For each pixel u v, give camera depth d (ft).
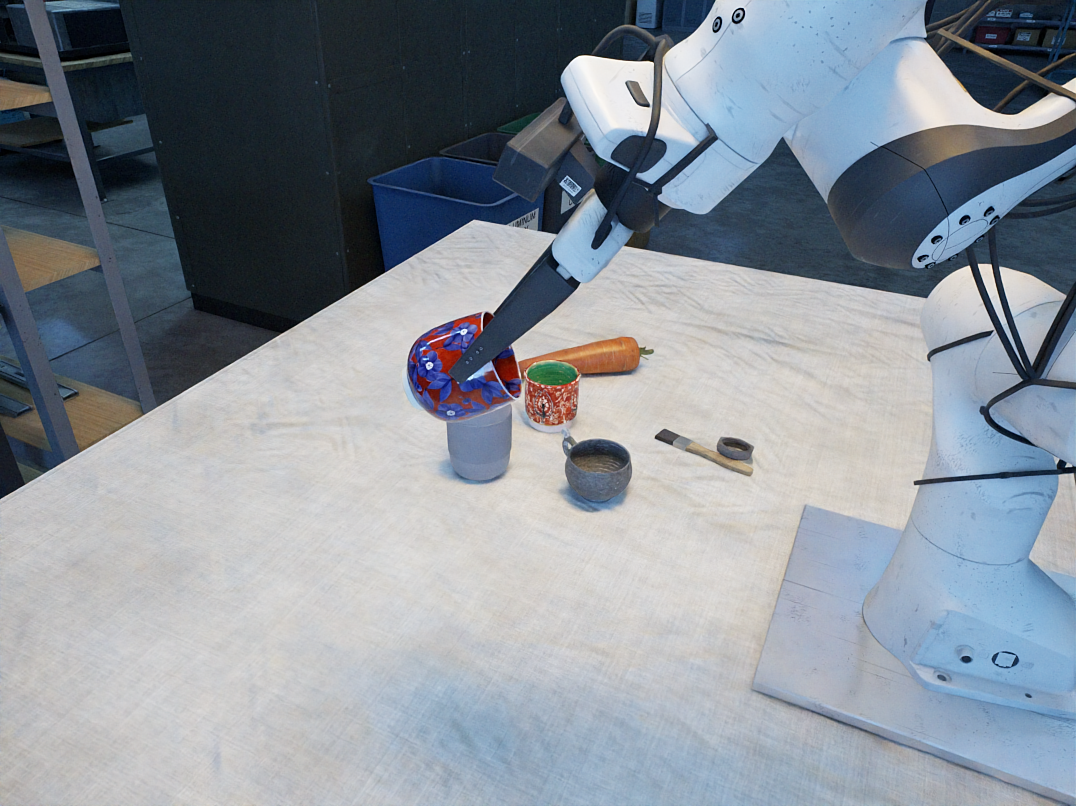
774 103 1.482
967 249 2.110
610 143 1.467
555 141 1.687
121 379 10.002
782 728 2.616
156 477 3.682
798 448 3.985
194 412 4.155
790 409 4.297
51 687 2.701
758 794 2.421
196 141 10.180
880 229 1.547
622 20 15.810
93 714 2.615
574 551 3.311
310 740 2.544
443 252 6.149
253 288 10.983
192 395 4.296
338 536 3.362
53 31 14.599
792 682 2.710
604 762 2.498
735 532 3.434
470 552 3.294
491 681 2.748
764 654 2.809
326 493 3.605
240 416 4.131
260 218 10.310
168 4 9.371
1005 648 2.636
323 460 3.819
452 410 2.067
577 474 3.466
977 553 2.534
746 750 2.545
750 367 4.686
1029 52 35.041
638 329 5.084
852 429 4.142
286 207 10.023
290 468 3.760
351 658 2.821
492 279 5.722
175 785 2.411
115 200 15.860
